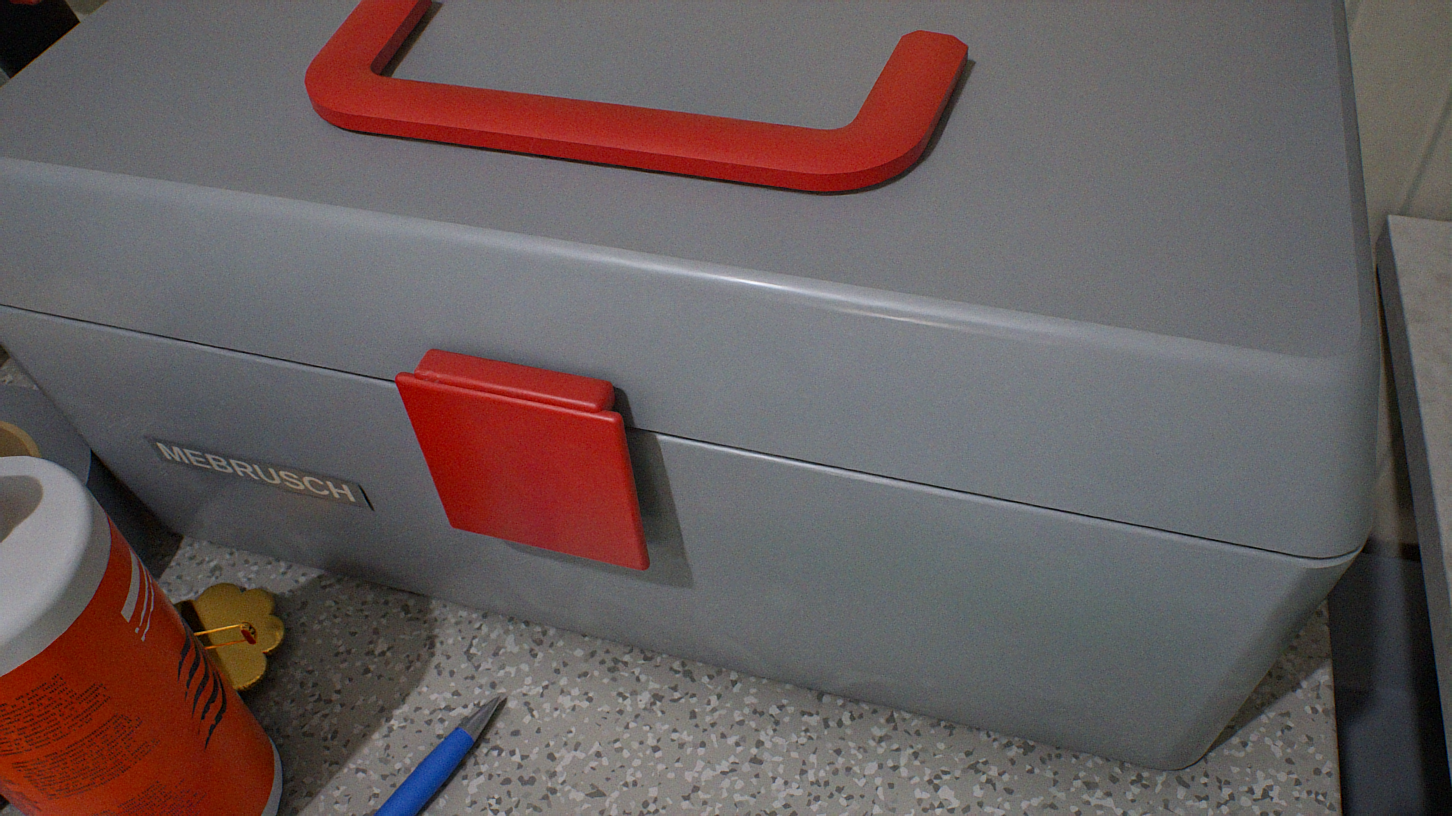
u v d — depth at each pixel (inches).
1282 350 9.43
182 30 14.09
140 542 17.05
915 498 11.11
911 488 11.04
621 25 13.47
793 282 10.35
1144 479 10.20
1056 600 11.75
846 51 12.81
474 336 11.60
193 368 13.25
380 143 12.15
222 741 12.90
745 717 14.89
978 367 10.13
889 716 14.78
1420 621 25.43
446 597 16.08
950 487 10.85
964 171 11.25
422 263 11.33
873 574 12.37
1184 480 10.09
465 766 14.65
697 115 11.51
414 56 13.29
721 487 11.94
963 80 12.31
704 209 11.08
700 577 13.52
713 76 12.63
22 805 11.72
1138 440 10.03
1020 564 11.44
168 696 11.86
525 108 11.73
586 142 11.42
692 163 11.21
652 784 14.36
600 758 14.63
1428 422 15.95
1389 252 18.54
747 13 13.49
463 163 11.82
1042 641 12.43
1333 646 26.61
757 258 10.56
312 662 15.79
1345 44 12.53
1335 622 26.11
